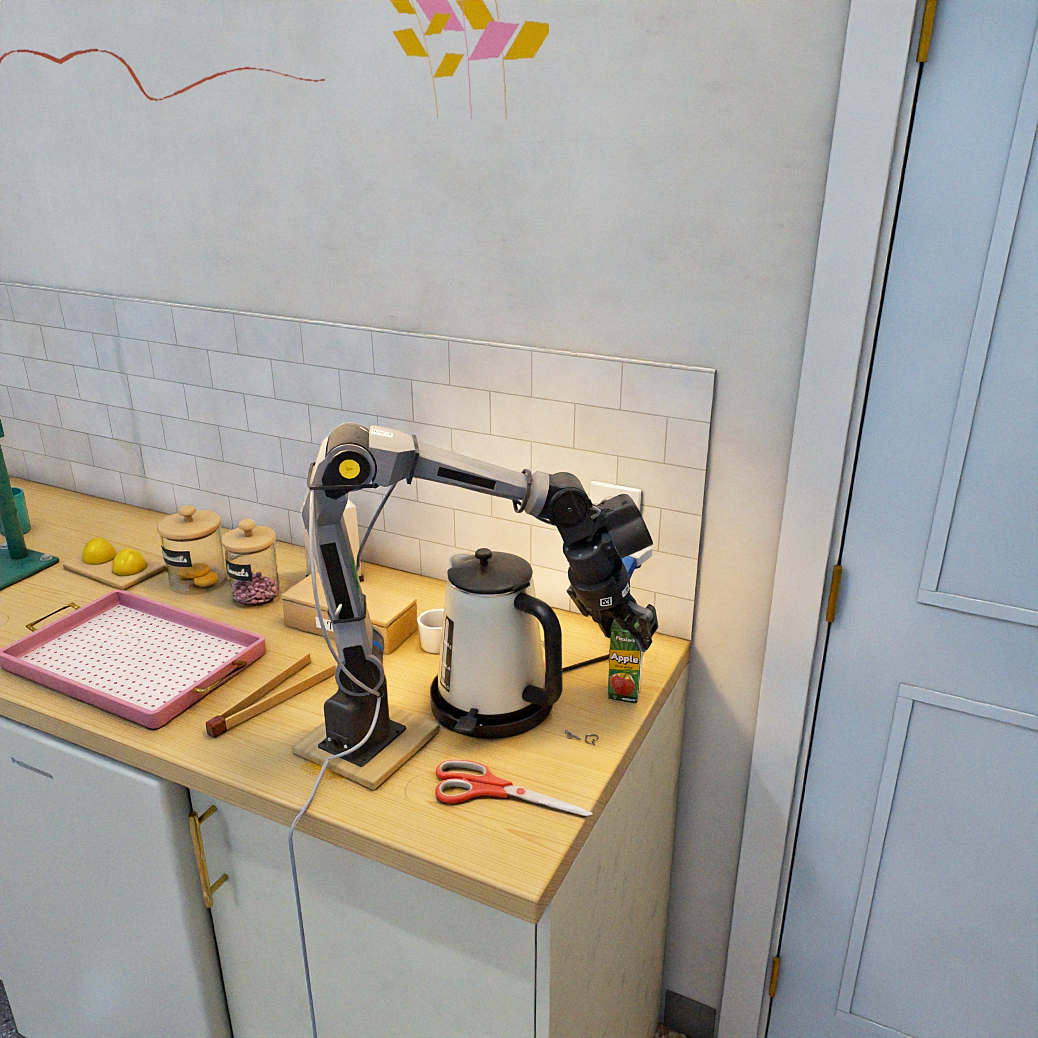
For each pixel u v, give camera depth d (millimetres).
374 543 1739
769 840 1584
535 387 1463
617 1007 1508
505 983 1170
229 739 1283
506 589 1226
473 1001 1213
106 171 1697
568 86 1274
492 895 1057
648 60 1217
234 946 1428
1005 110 1072
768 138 1188
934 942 1536
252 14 1447
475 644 1248
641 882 1503
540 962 1125
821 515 1328
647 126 1248
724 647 1497
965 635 1320
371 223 1492
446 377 1529
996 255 1126
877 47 1088
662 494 1434
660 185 1269
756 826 1585
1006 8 1038
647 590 1512
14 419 2076
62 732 1338
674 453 1400
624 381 1392
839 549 1349
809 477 1315
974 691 1345
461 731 1239
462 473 1108
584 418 1445
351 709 1191
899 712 1405
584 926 1230
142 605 1584
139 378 1851
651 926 1645
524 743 1274
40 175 1773
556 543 1556
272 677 1386
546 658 1221
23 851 1531
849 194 1158
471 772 1220
